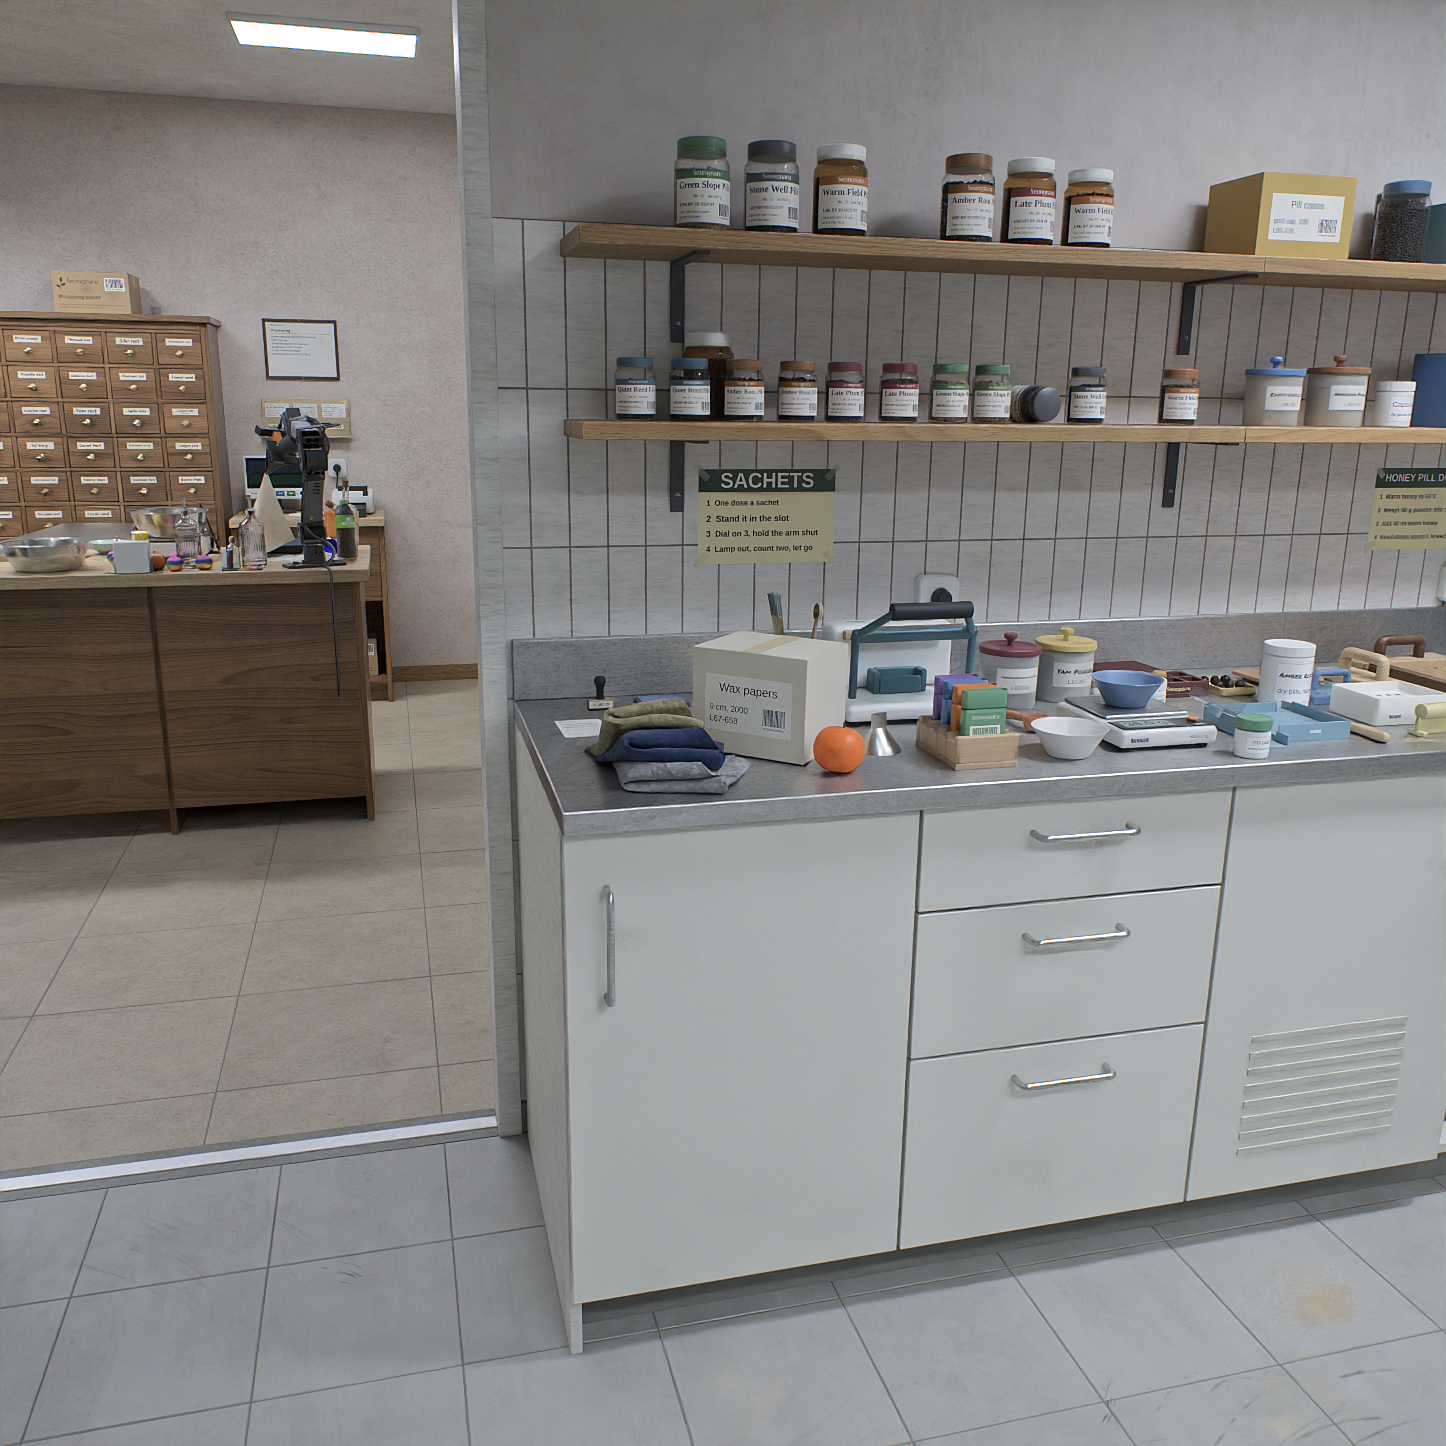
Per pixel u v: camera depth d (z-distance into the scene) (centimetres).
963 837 184.4
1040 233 213.5
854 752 181.5
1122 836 187.1
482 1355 191.3
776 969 181.8
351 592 409.0
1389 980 212.7
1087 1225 219.5
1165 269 217.1
